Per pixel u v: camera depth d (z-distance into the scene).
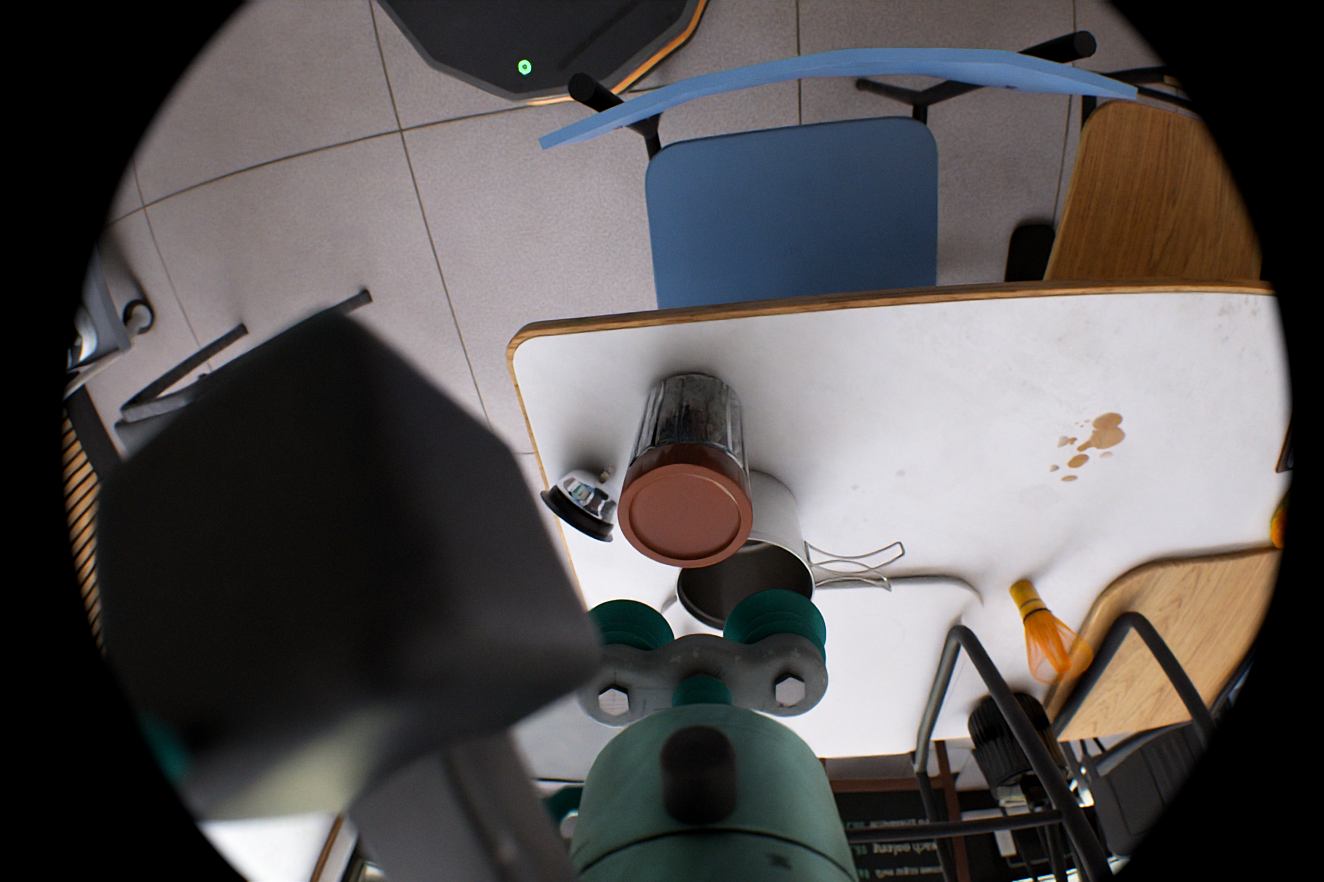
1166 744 1.179
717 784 0.073
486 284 1.206
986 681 0.514
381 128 1.034
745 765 0.086
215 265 1.209
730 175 0.646
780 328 0.446
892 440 0.497
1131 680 0.662
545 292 1.208
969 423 0.481
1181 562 0.546
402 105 1.009
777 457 0.515
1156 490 0.506
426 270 1.196
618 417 0.503
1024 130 0.956
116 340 1.145
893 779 1.968
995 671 0.515
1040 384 0.455
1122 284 0.407
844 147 0.618
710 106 0.987
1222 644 0.621
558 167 1.063
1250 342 0.411
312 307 1.260
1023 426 0.479
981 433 0.486
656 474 0.353
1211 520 0.522
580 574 0.621
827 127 0.608
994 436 0.487
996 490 0.519
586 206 1.102
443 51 0.746
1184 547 0.545
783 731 0.099
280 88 0.988
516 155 1.055
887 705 0.707
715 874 0.066
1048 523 0.537
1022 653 0.653
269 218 1.143
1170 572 0.551
